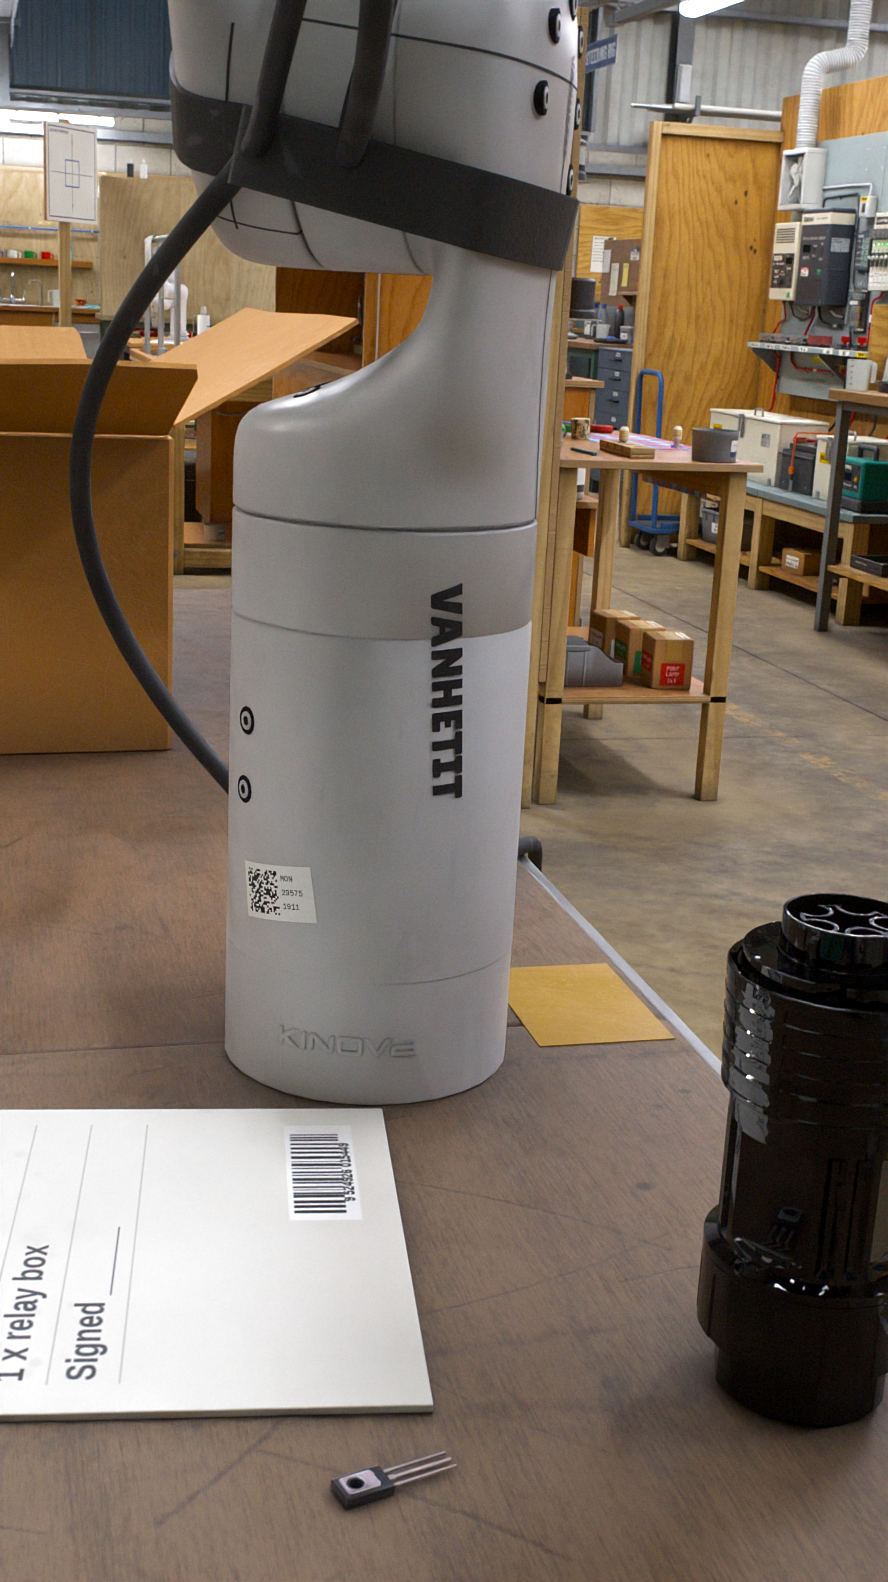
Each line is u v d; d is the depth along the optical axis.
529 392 0.503
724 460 4.091
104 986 0.620
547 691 4.146
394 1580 0.341
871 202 7.366
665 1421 0.393
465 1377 0.406
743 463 4.112
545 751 4.187
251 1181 0.485
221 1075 0.555
